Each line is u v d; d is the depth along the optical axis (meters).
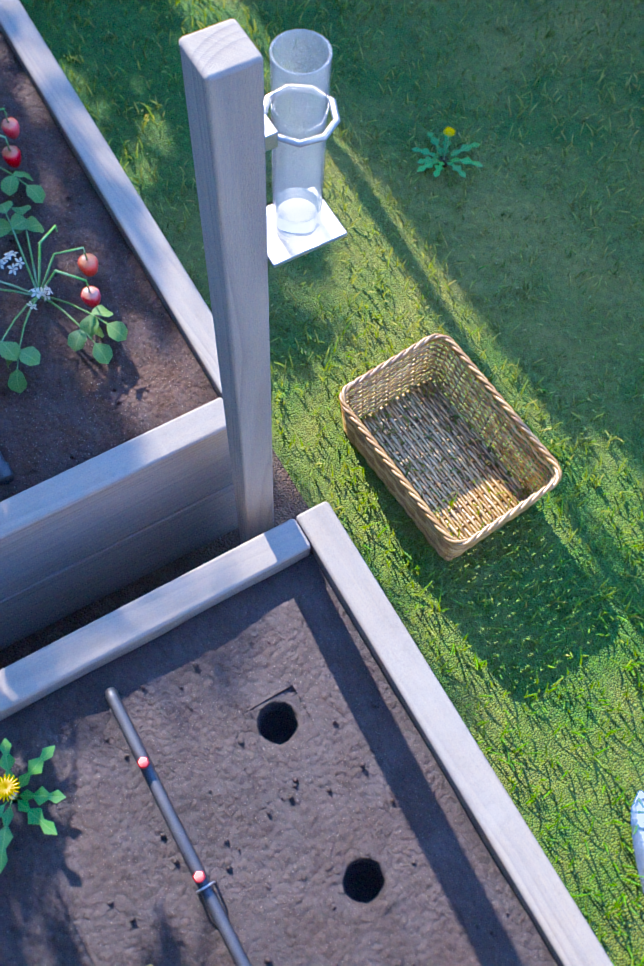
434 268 1.916
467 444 1.751
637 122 2.096
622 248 1.956
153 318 1.400
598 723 1.565
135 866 1.100
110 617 1.190
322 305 1.869
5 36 1.606
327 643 1.217
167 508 1.431
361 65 2.130
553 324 1.874
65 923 1.073
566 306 1.892
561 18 2.217
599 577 1.667
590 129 2.056
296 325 1.848
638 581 1.667
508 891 1.107
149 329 1.393
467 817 1.142
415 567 1.660
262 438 1.136
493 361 1.834
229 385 1.011
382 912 1.095
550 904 1.078
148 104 2.058
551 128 2.078
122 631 1.184
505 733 1.546
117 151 2.002
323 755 1.162
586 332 1.870
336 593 1.246
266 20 2.174
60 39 2.125
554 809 1.508
